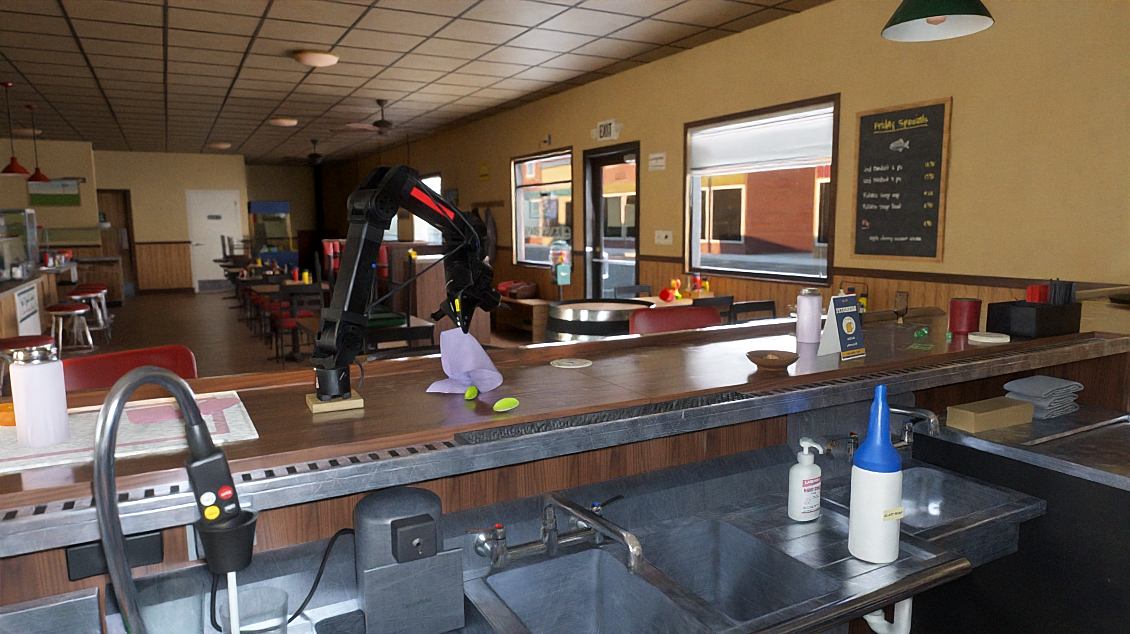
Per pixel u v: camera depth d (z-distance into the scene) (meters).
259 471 1.054
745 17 5.267
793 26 5.204
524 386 1.494
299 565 1.218
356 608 1.228
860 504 1.410
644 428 1.268
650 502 1.551
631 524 1.533
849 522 1.457
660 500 1.563
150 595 1.117
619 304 4.217
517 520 1.404
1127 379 2.074
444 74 7.194
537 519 1.421
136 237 14.595
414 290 7.480
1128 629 1.551
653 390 1.448
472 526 1.365
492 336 9.012
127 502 0.900
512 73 7.176
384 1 4.807
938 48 4.256
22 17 5.098
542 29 5.529
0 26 5.322
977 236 4.131
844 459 1.766
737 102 5.761
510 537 1.396
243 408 1.319
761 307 5.184
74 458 1.044
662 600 1.269
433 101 8.789
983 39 4.022
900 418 1.933
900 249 4.558
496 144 9.947
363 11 5.029
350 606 1.235
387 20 5.258
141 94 8.138
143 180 14.544
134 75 7.104
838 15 4.857
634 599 1.350
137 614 0.821
